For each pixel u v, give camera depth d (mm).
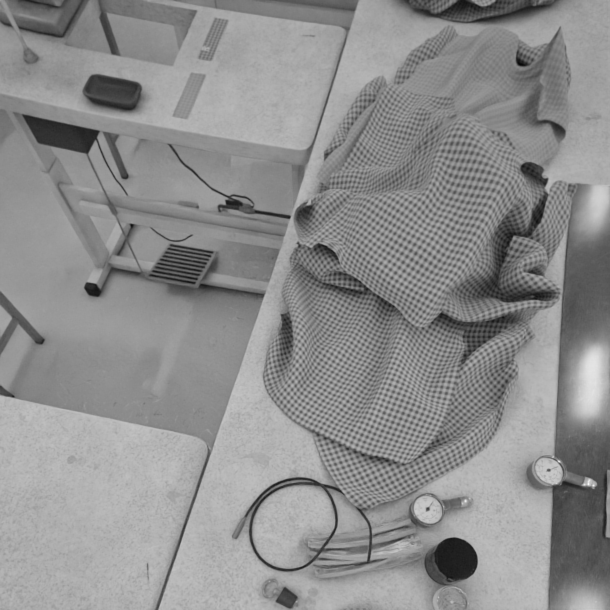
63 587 777
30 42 1317
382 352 872
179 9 1377
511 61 1110
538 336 898
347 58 1220
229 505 783
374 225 809
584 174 1051
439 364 840
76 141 1362
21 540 808
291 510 777
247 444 824
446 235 774
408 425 793
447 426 821
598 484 781
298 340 833
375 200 809
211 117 1213
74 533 811
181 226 1648
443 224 773
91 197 1660
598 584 721
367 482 790
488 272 854
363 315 891
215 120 1209
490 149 755
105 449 870
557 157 1073
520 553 744
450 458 788
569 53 1196
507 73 1110
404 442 790
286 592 700
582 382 855
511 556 742
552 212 839
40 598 771
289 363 873
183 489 838
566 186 847
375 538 723
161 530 810
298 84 1253
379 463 792
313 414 832
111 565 789
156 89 1253
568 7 1257
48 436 883
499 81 1106
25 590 776
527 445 814
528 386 858
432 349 853
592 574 727
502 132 977
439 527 762
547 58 1064
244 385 870
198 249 2012
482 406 841
